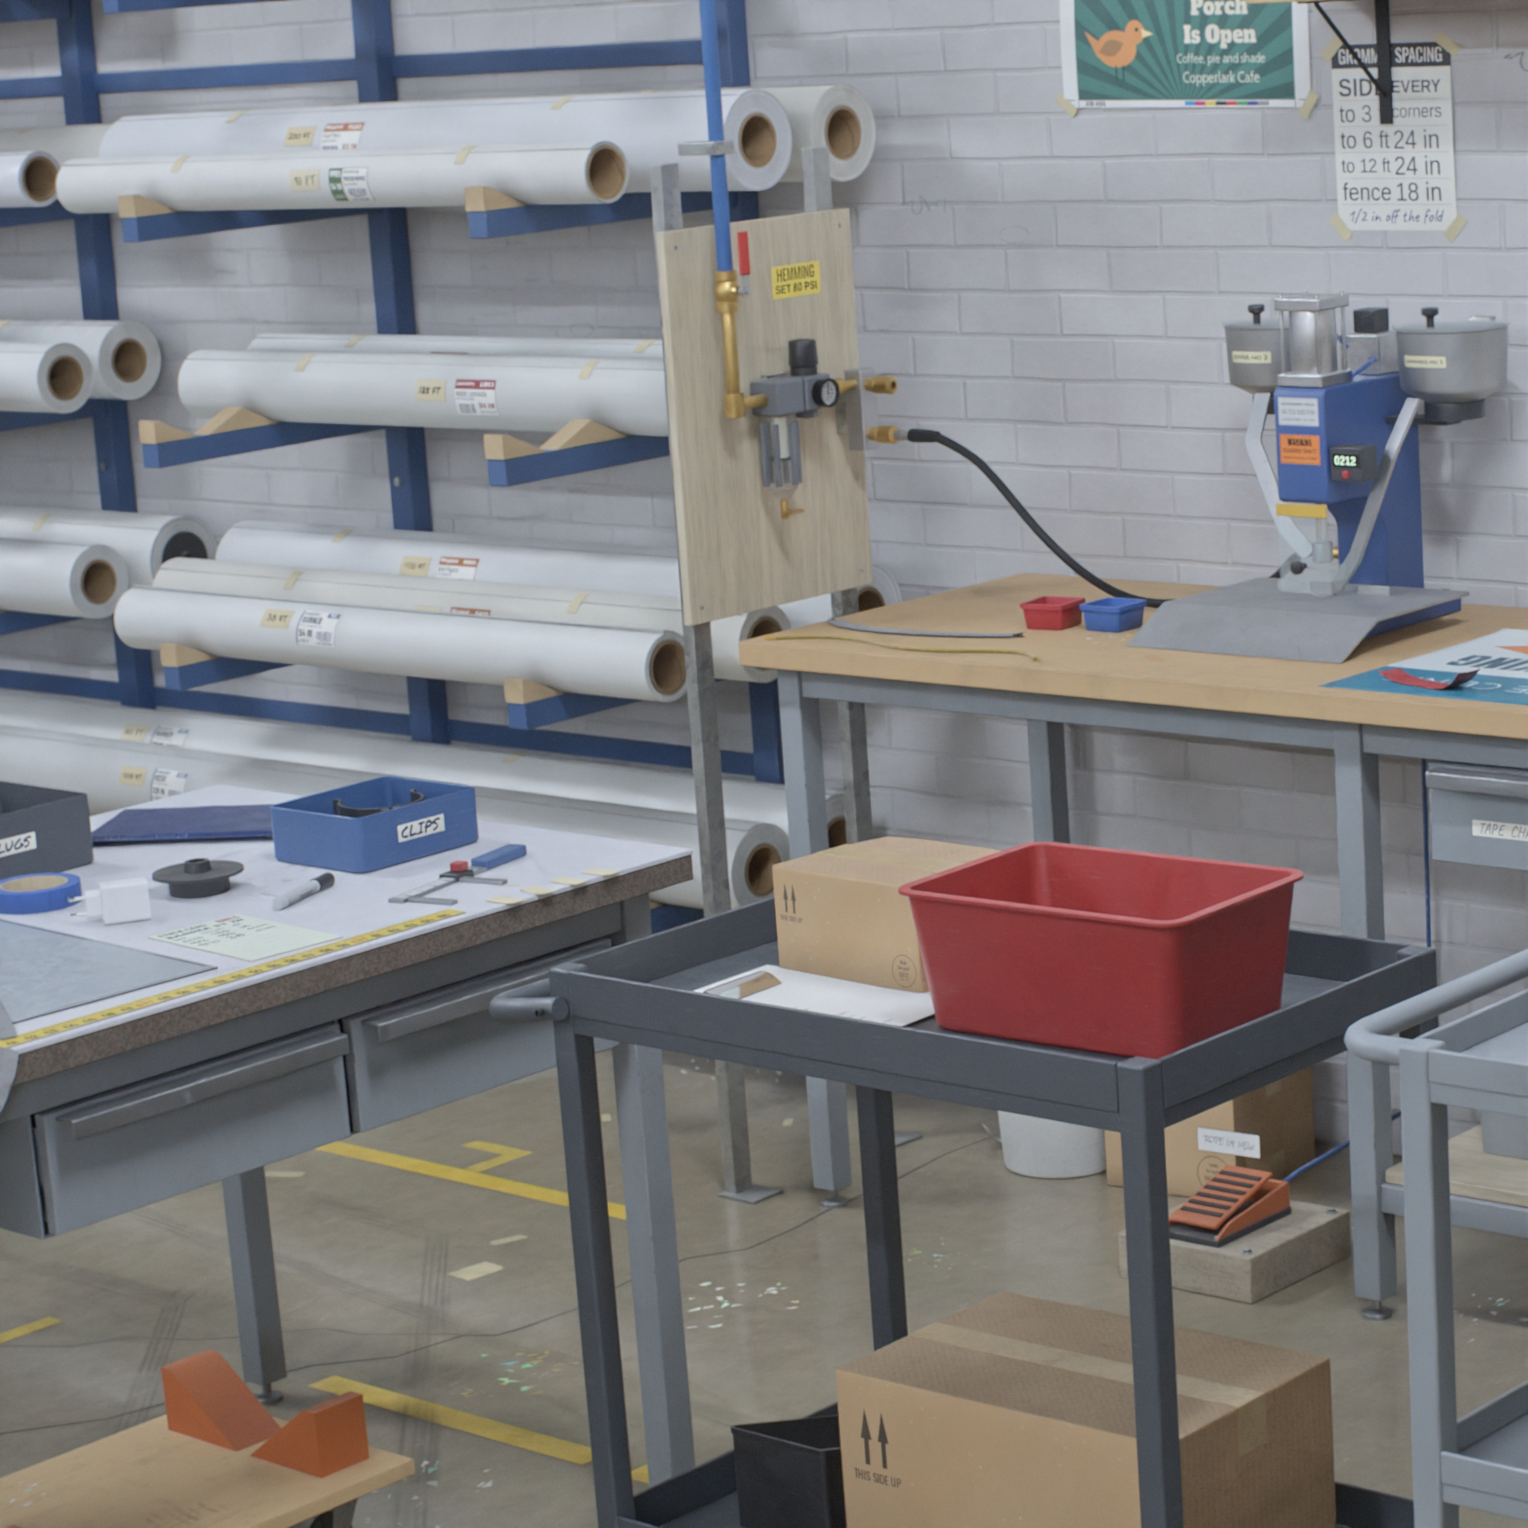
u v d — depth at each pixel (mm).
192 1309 5851
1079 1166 6251
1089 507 6416
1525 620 5789
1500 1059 3438
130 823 5066
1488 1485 3533
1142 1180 3726
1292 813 6274
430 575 7131
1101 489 6393
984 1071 3828
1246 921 3934
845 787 6401
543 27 6998
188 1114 4262
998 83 6364
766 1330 5632
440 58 7165
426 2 7178
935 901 4005
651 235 6926
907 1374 4160
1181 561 6318
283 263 7571
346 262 7454
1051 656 5717
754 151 6322
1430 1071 3486
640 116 6333
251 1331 5410
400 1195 6361
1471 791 5206
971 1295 5732
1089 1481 3993
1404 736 5302
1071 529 6449
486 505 7333
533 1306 5788
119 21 7753
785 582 6197
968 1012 4024
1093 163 6273
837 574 6289
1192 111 6129
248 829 4984
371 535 7291
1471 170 5826
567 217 6412
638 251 6954
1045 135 6324
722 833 6161
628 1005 4133
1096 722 5641
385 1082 4481
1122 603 5940
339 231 7450
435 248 7288
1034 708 5710
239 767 7363
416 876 4719
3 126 8058
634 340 6785
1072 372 6384
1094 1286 5740
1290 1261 5684
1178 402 6259
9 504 8289
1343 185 5976
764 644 5968
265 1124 4348
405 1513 5014
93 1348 5698
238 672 7114
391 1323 5745
